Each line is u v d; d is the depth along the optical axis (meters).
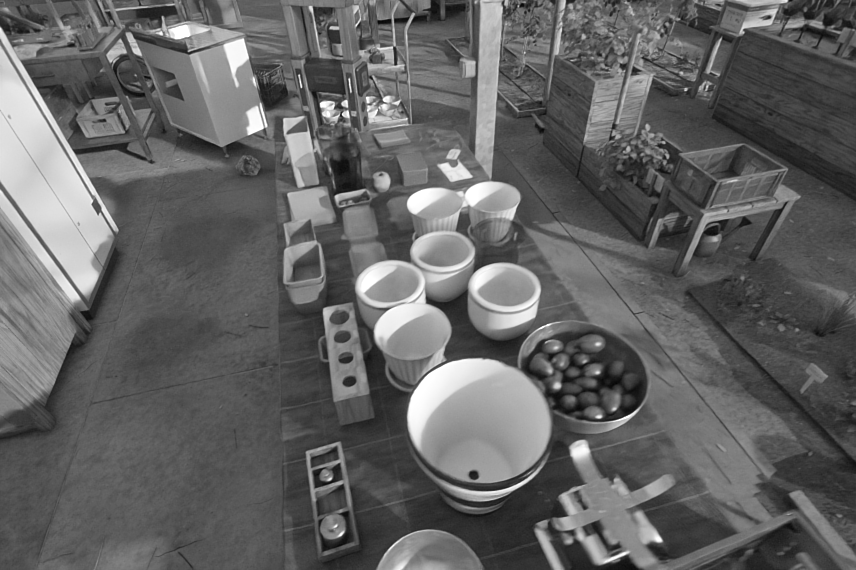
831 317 2.242
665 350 2.280
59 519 1.793
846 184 3.187
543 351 1.222
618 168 2.815
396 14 6.771
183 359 2.353
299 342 1.374
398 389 1.240
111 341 2.466
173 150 4.103
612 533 0.764
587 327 1.231
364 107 3.039
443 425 1.044
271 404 2.139
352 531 0.975
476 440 1.102
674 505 0.997
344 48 2.763
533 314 1.276
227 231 3.161
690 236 2.487
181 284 2.778
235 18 6.953
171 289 2.748
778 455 1.872
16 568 1.672
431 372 0.957
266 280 2.776
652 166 3.125
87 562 1.677
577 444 0.850
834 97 3.156
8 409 1.914
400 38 6.364
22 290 2.054
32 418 1.978
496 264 1.347
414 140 2.321
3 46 2.221
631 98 3.176
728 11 3.994
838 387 2.073
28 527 1.775
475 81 2.162
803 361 2.179
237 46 3.645
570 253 2.852
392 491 1.042
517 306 1.219
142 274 2.860
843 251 2.774
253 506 1.802
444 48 5.963
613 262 2.779
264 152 4.003
